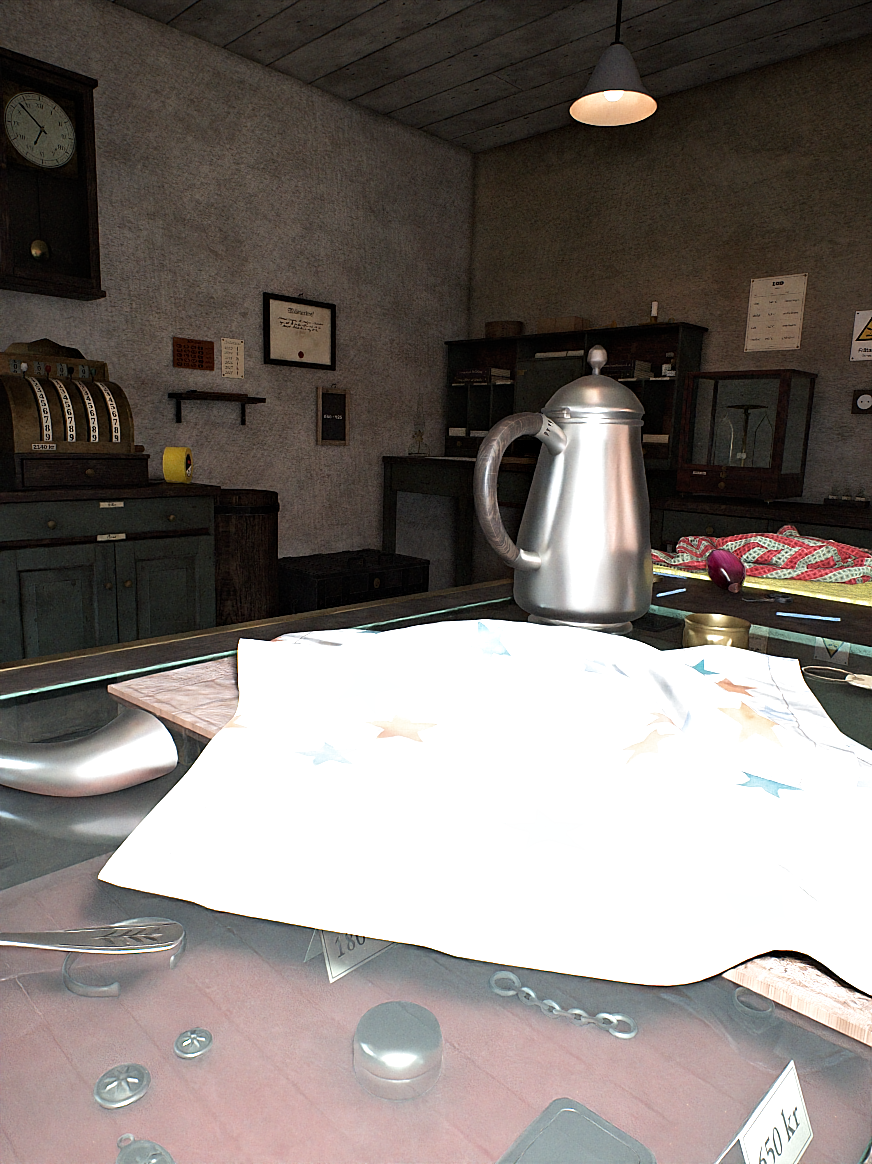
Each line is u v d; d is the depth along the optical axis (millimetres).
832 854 297
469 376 3810
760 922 228
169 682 477
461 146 3795
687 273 3179
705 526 2773
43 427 2350
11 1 2402
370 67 3004
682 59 2862
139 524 2507
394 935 248
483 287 3932
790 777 358
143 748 339
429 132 3633
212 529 2708
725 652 552
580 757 375
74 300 2656
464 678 423
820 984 228
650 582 647
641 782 323
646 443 3172
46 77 2379
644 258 3304
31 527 2277
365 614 686
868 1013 217
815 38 2684
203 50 2844
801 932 226
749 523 2661
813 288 2850
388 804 325
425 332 3819
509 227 3781
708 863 257
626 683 430
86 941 238
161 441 2947
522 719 415
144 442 2901
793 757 368
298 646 420
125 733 340
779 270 2927
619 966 236
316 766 360
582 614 623
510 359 3838
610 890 267
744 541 971
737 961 223
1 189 2338
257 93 3017
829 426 2860
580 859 287
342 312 3451
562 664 477
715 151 3050
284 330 3240
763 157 2926
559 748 389
